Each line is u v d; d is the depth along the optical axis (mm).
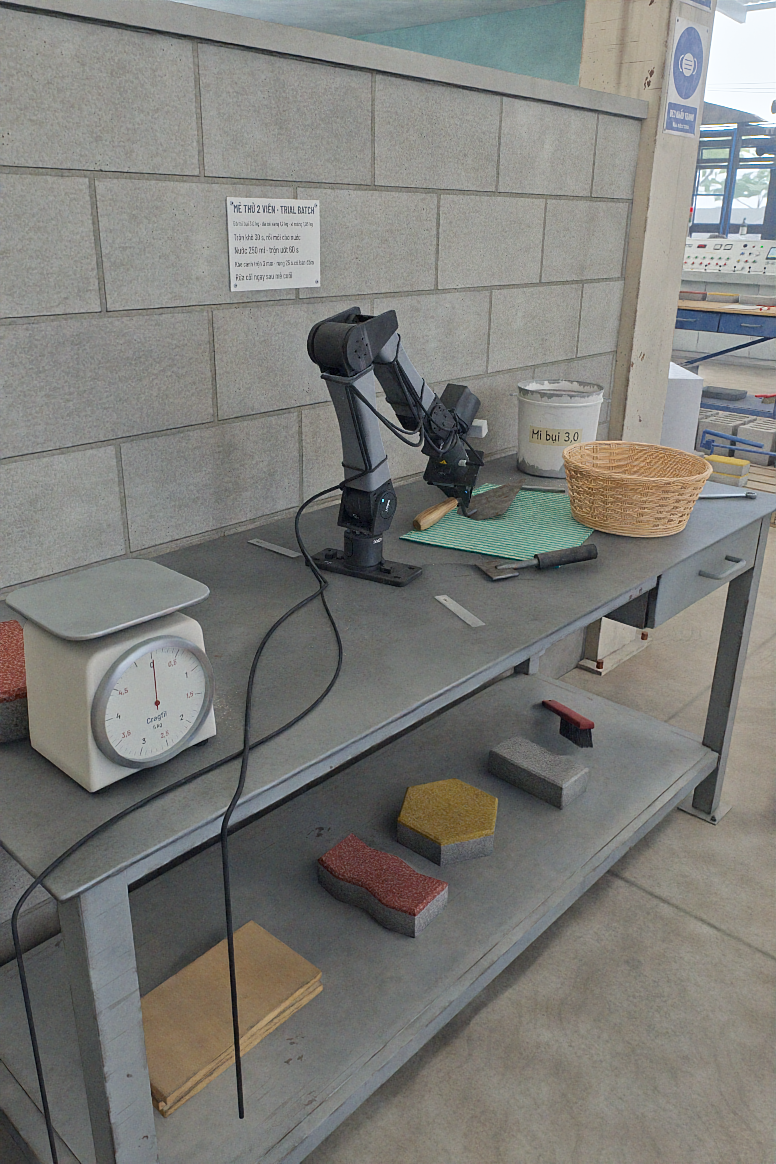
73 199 1313
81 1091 1279
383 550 1590
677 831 2140
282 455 1743
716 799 2194
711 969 1745
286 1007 1384
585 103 2137
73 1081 1294
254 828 1835
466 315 2042
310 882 1689
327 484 1855
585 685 2807
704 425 5048
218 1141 1213
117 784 925
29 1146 1207
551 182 2145
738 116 10923
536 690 2393
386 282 1828
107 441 1457
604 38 2375
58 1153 1198
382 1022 1397
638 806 1924
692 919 1870
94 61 1284
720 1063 1550
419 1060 1546
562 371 2397
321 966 1499
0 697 975
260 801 977
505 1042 1583
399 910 1552
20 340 1310
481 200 1976
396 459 1994
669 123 2377
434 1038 1588
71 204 1313
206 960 1449
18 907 767
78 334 1373
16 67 1210
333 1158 1383
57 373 1365
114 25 1291
